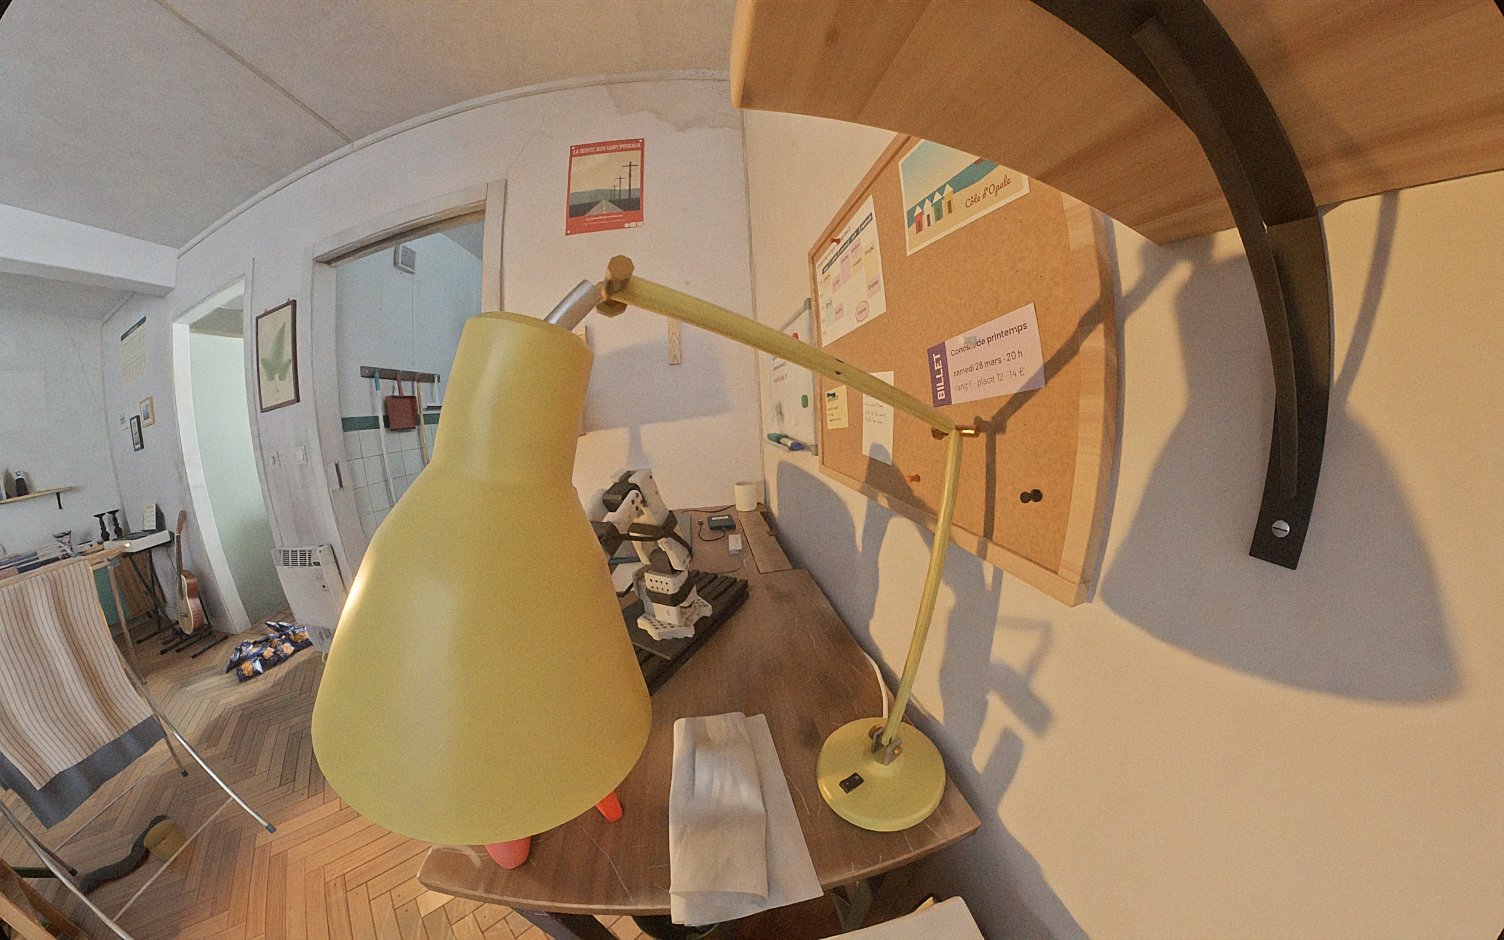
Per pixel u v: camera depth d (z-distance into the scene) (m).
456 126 0.844
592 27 0.681
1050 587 0.171
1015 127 0.059
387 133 0.763
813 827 0.219
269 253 0.729
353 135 0.699
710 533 0.996
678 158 1.046
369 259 1.158
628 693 0.104
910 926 0.125
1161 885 0.059
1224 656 0.075
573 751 0.075
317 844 0.329
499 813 0.055
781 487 1.026
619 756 0.089
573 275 1.077
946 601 0.303
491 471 0.082
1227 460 0.081
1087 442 0.144
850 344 0.448
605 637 0.100
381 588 0.061
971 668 0.261
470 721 0.060
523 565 0.080
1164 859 0.065
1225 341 0.076
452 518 0.073
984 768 0.225
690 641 0.445
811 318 0.605
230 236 0.619
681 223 1.102
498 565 0.075
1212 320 0.079
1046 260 0.152
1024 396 0.190
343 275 1.016
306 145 0.595
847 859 0.187
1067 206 0.124
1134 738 0.109
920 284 0.280
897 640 0.398
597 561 0.108
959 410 0.257
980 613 0.255
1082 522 0.150
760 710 0.365
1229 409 0.079
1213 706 0.074
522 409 0.085
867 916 0.276
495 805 0.056
